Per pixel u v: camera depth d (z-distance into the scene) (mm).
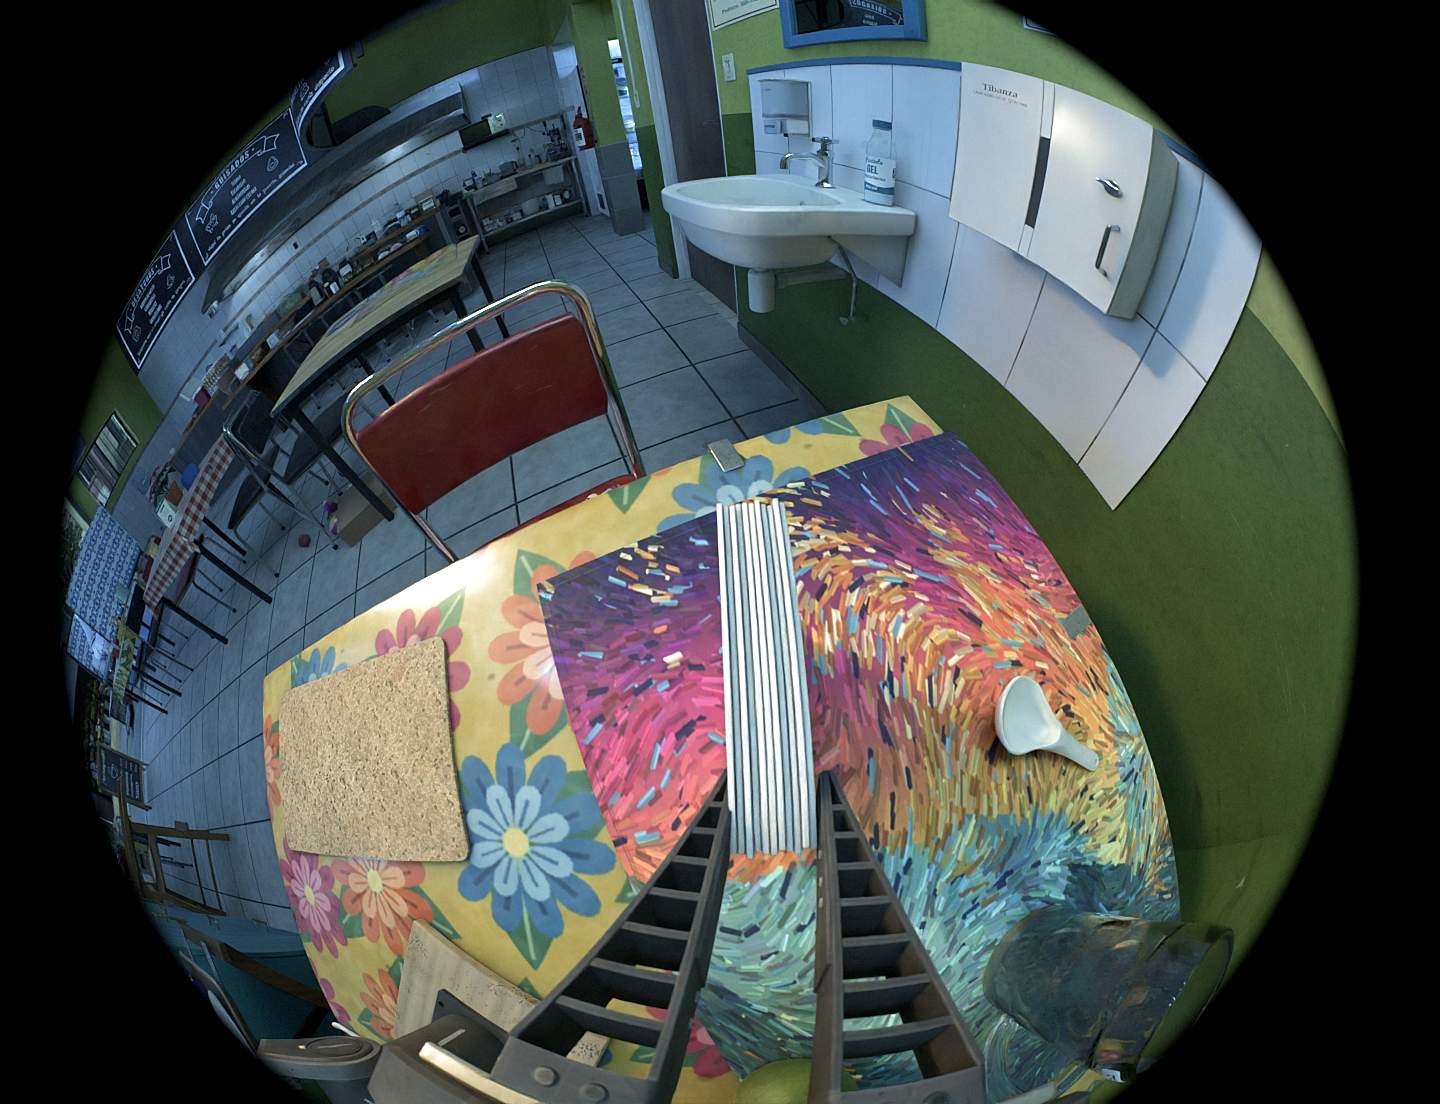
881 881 78
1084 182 141
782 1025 149
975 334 581
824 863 89
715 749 237
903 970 58
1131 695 480
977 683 236
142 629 1343
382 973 154
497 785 235
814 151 595
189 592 1613
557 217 3651
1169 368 238
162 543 702
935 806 206
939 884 182
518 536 322
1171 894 109
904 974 57
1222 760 234
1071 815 181
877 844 201
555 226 3449
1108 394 371
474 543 1282
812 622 267
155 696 1149
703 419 1424
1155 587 396
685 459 1342
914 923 173
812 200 608
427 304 833
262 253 1486
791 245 567
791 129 535
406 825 218
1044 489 600
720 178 687
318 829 209
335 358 750
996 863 180
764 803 113
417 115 1277
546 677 267
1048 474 576
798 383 1375
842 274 825
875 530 293
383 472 449
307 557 1406
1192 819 279
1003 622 251
